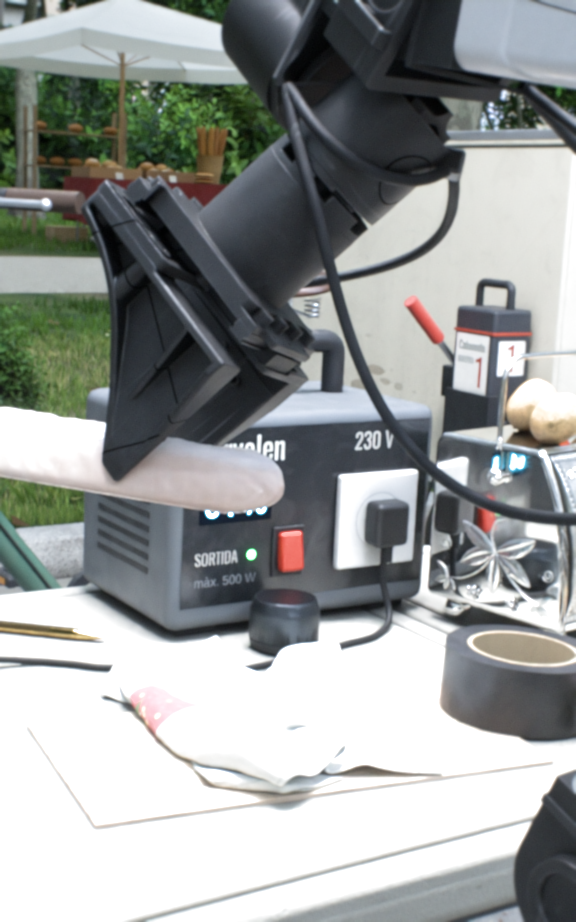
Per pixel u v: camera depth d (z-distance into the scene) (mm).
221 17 46410
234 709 964
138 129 31316
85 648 1154
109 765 917
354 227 640
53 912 737
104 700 1040
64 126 29486
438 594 1270
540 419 1192
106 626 1213
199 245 617
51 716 1004
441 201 2727
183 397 608
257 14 644
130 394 629
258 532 1198
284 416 1196
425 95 599
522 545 1192
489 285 2529
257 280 626
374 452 1249
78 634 1169
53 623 1215
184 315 602
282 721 925
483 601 1231
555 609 1175
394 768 919
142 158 31282
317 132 605
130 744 953
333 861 807
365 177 610
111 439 633
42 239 15965
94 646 1160
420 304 2527
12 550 2452
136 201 622
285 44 632
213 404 680
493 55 537
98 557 1277
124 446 631
